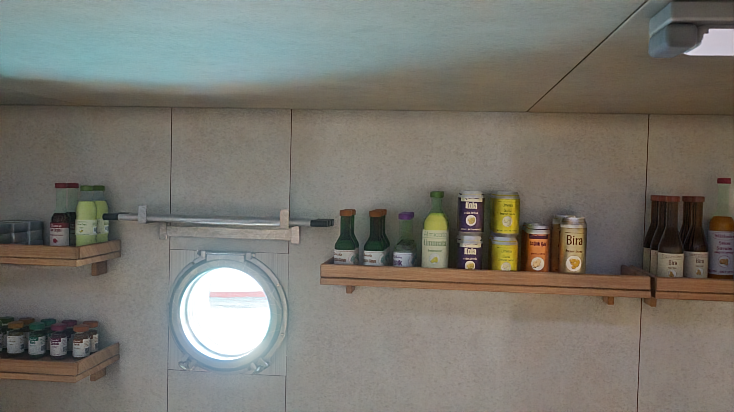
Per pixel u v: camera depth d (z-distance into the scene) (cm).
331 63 125.8
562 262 180.0
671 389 199.8
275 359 212.3
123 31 102.5
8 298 221.0
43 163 218.3
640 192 199.0
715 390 198.5
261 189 211.0
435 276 179.9
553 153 201.2
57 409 220.5
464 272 179.1
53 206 218.4
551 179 201.5
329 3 83.3
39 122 218.0
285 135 209.6
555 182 201.4
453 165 204.5
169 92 175.3
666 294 173.8
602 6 81.5
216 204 212.6
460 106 190.2
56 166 217.8
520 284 177.7
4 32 105.5
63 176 217.7
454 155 204.3
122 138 215.2
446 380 206.8
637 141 198.6
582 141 200.2
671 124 197.4
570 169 200.9
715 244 189.9
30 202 219.2
